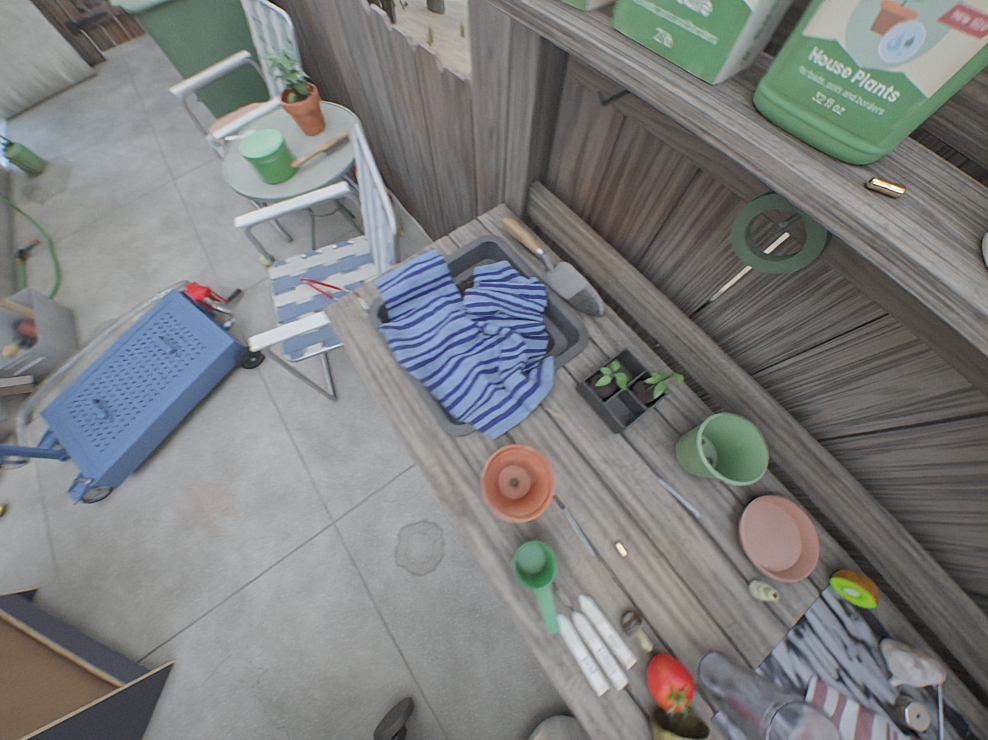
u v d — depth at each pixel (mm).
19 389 1457
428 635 1186
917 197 206
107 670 1026
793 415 545
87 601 1247
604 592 500
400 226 1890
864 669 446
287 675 1150
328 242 1867
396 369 646
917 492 433
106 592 1258
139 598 1249
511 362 643
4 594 1159
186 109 1521
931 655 447
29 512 1378
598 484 558
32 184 2201
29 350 1447
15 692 864
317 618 1214
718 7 219
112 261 1888
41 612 1151
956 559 430
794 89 210
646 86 267
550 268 701
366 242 1342
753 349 542
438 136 1044
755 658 461
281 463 1428
